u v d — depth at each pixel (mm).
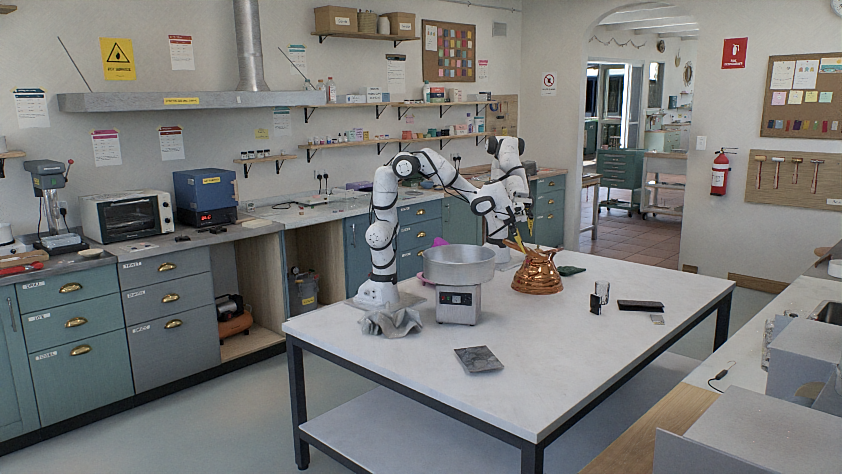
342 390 3458
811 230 4700
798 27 4520
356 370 2280
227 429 3073
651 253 6241
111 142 3530
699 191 5248
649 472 1238
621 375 2108
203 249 3393
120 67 3502
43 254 3061
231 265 4221
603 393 2041
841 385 1000
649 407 2761
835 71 4398
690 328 2634
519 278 2946
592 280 3091
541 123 6252
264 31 4130
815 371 1340
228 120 4039
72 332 2961
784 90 4649
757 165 4873
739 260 5118
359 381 3563
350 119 4785
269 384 3546
